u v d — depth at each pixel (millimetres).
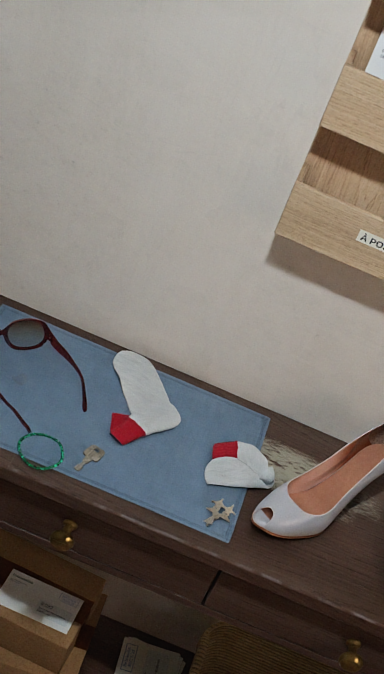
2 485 1120
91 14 1051
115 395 1227
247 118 1082
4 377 1181
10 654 1438
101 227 1216
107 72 1088
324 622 1134
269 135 1088
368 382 1266
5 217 1242
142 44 1058
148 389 1255
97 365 1261
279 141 1089
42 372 1212
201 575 1134
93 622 1532
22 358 1219
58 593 1458
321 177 1096
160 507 1105
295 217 1065
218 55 1045
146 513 1091
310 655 1178
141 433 1172
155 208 1181
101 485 1099
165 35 1046
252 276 1208
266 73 1045
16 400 1157
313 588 1092
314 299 1207
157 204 1177
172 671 1616
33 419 1143
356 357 1246
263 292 1219
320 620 1133
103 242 1230
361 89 961
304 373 1282
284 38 1017
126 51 1067
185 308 1263
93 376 1241
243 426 1268
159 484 1133
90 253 1245
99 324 1313
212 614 1174
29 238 1253
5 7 1069
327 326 1227
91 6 1045
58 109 1130
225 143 1107
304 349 1258
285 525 1113
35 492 1087
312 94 1047
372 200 1098
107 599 1686
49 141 1159
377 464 1157
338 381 1277
